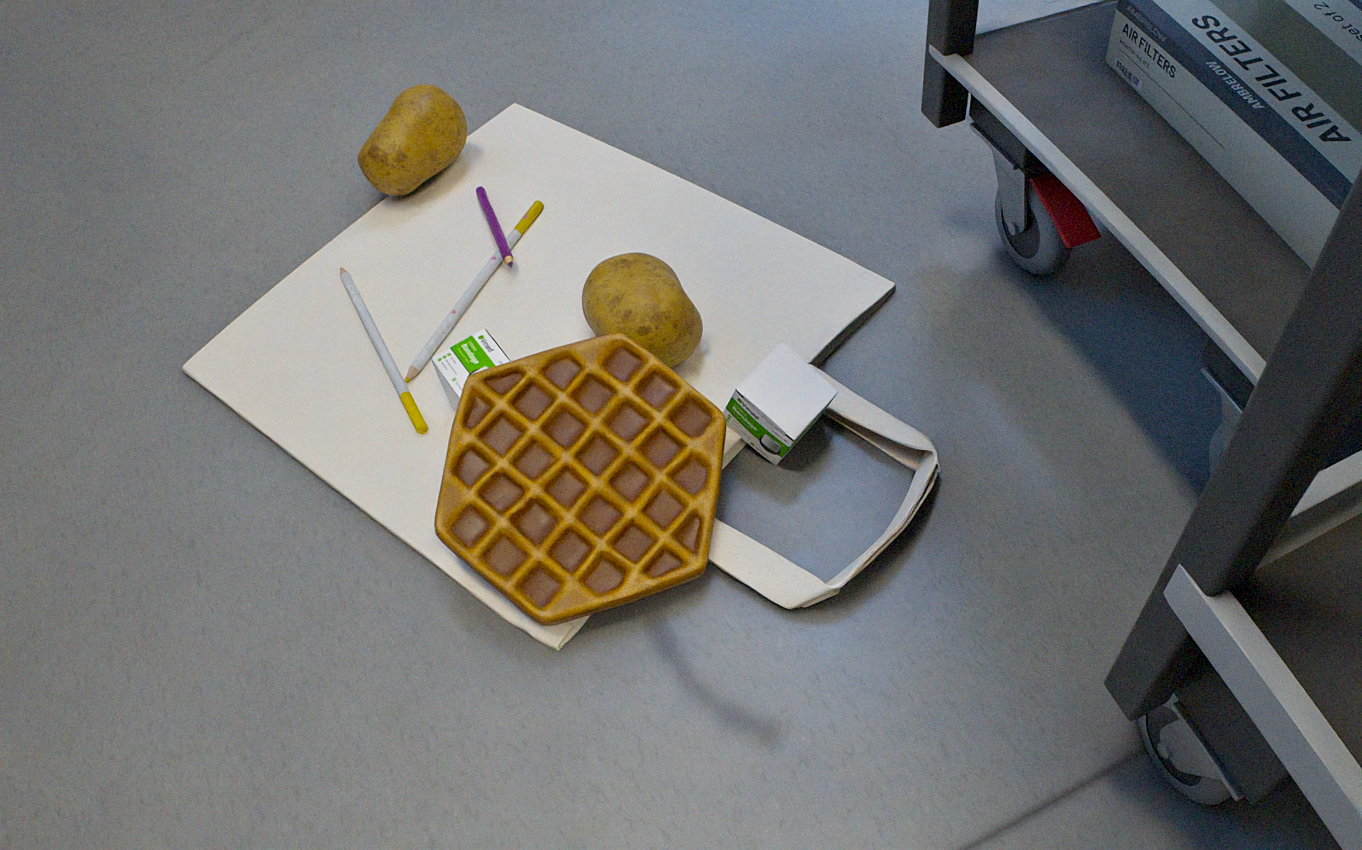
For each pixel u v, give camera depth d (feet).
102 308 2.610
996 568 2.155
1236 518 1.146
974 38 2.104
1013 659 2.061
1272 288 1.800
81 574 2.217
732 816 1.932
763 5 3.126
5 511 2.308
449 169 2.754
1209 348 1.917
